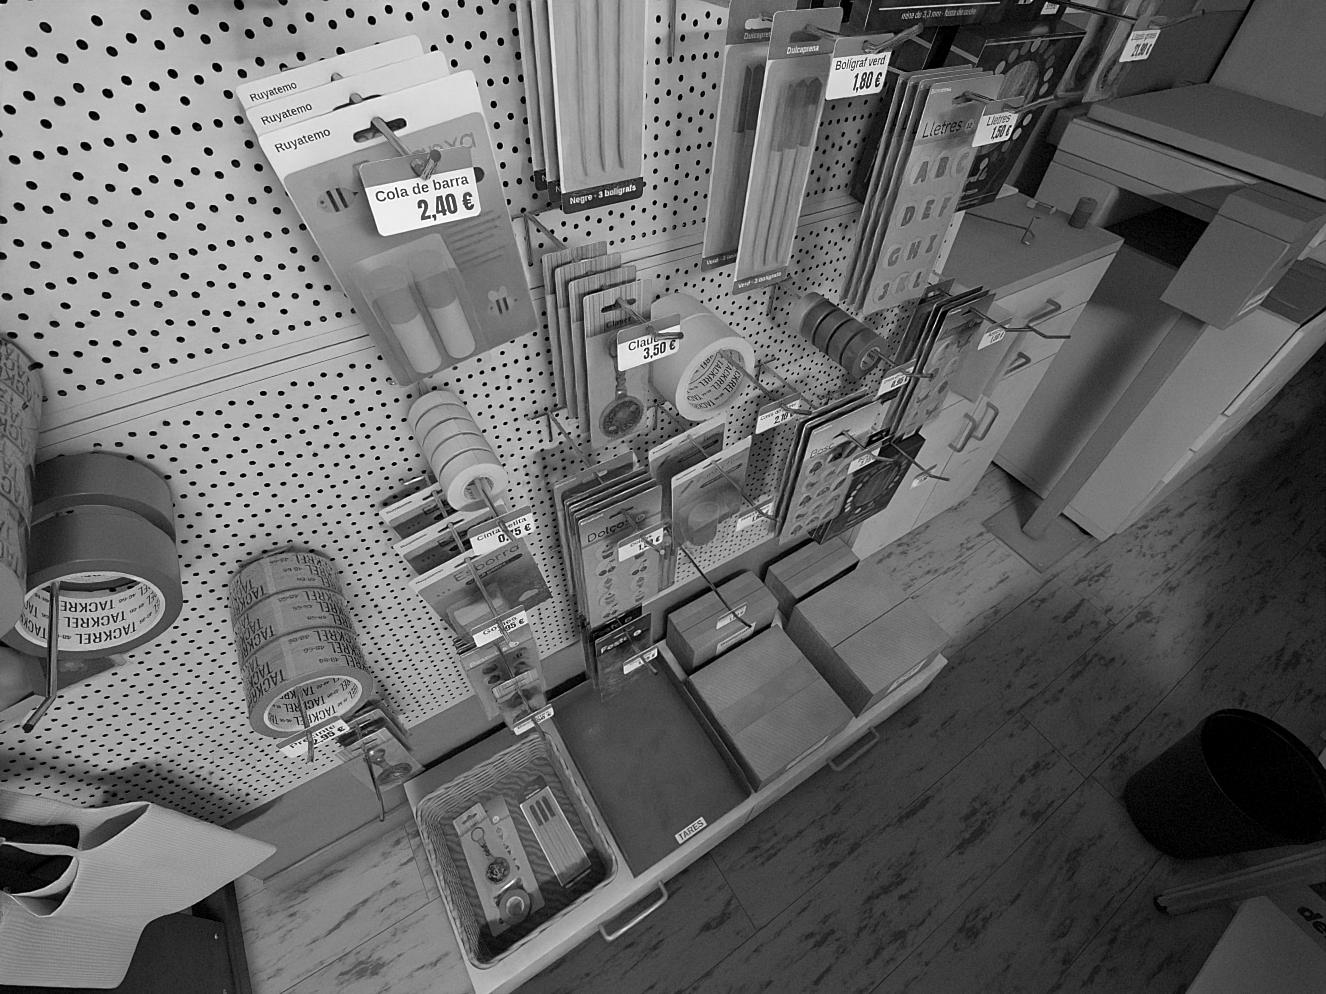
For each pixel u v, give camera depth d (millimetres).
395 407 578
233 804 847
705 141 572
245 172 395
